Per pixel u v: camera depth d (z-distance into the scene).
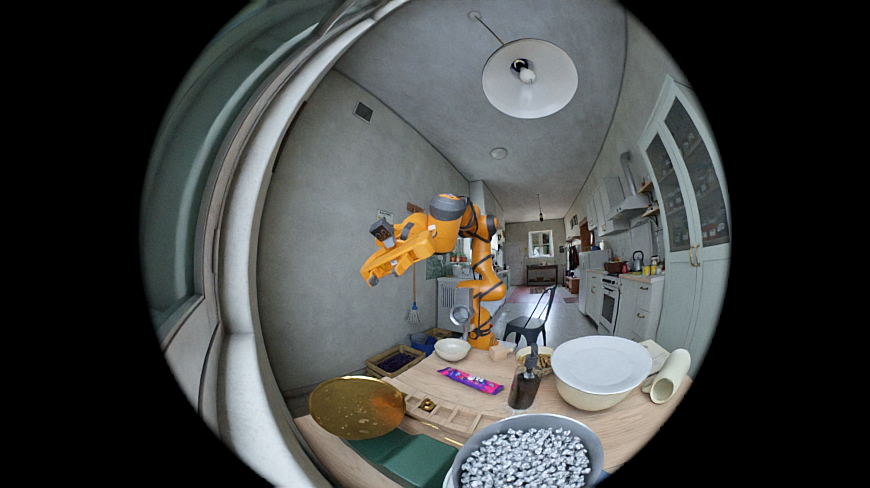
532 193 4.164
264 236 0.705
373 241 1.497
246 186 0.179
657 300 0.417
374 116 1.517
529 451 0.056
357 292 1.293
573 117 1.432
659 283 0.435
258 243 0.666
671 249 0.352
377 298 1.465
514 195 4.424
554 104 0.401
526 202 4.881
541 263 6.461
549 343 1.586
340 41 0.279
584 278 2.263
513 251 7.311
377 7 0.280
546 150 2.307
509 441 0.084
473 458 0.063
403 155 1.923
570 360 0.250
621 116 0.871
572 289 3.971
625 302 0.858
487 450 0.073
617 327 0.889
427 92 1.502
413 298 1.898
